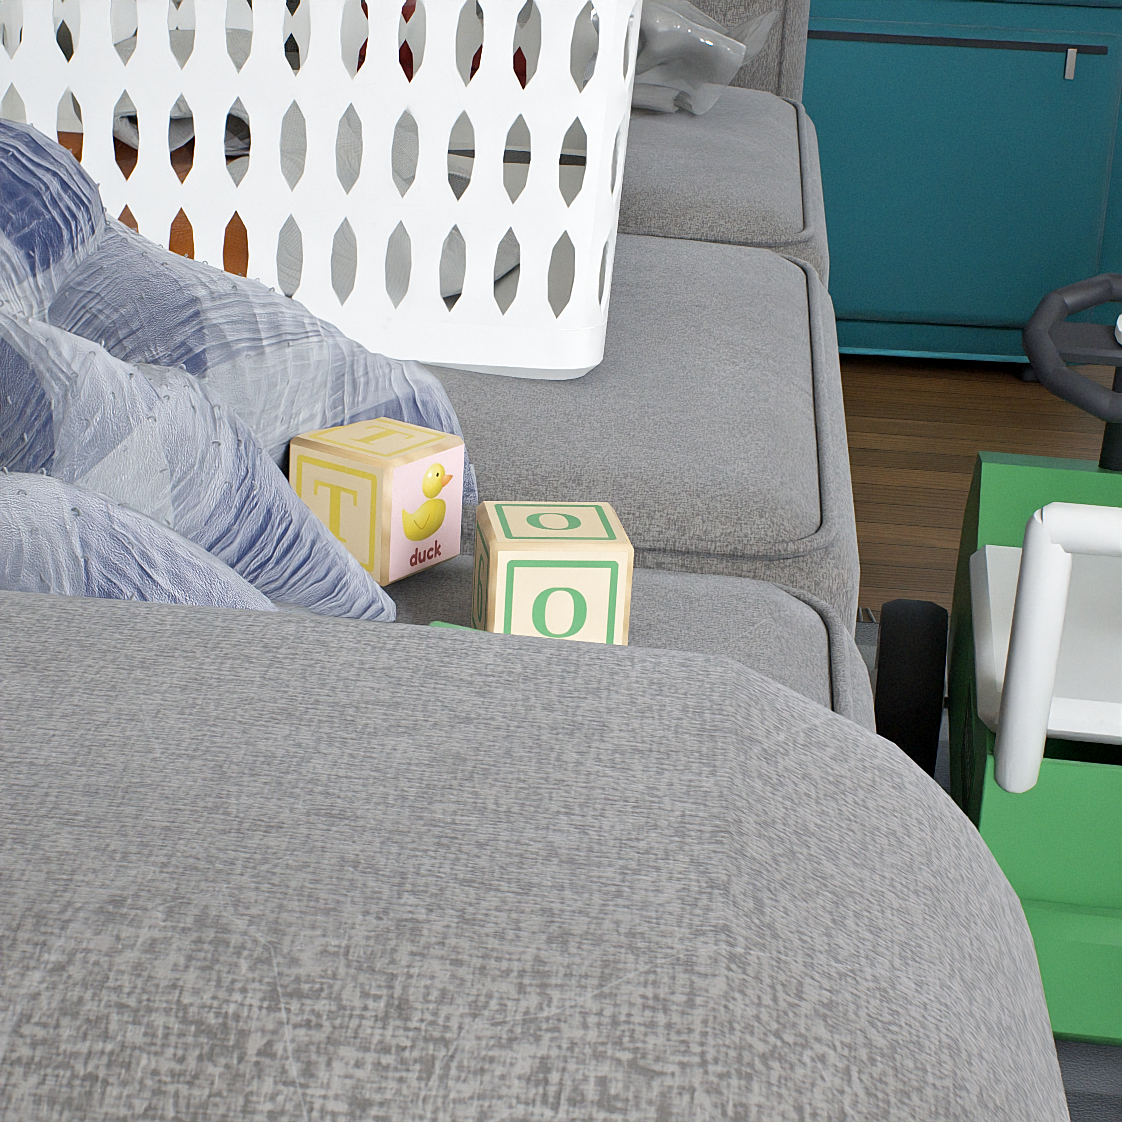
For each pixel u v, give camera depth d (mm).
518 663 305
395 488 796
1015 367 2822
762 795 278
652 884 253
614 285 1213
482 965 238
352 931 241
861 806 290
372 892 247
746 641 804
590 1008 234
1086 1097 1390
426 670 300
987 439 2584
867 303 2688
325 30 988
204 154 1007
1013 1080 254
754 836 268
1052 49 2601
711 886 253
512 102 996
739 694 302
